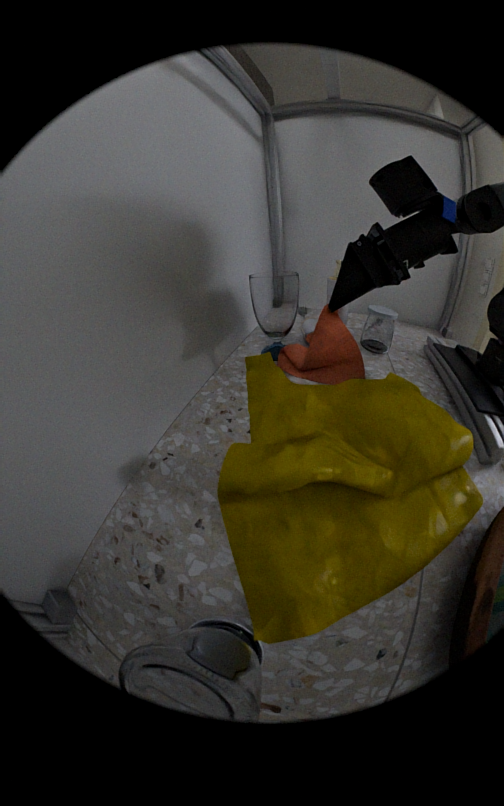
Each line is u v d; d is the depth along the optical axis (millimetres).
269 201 356
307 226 400
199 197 165
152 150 70
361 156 207
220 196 200
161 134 62
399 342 365
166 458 185
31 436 60
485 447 123
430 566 69
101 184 56
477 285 586
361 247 165
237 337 371
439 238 115
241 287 344
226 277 286
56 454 80
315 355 266
